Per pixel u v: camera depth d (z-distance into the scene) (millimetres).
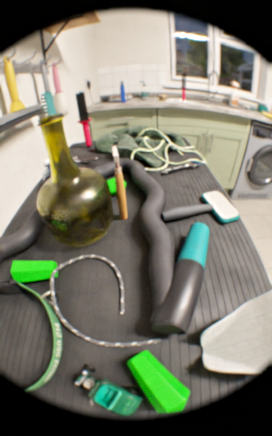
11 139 375
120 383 124
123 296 209
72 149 667
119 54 1078
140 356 132
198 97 1317
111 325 182
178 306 152
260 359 90
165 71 1178
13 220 347
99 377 130
